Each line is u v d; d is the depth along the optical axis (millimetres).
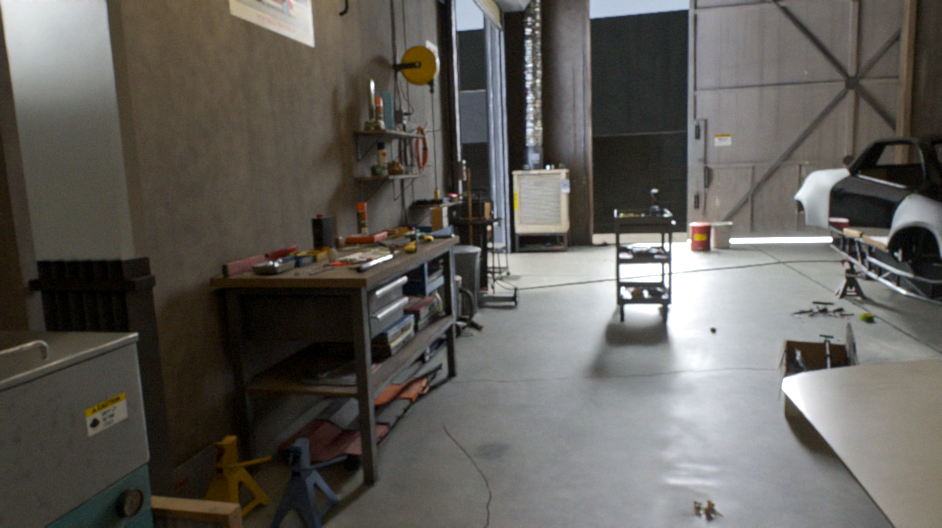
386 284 2743
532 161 9650
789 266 7444
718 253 8731
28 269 1649
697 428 3019
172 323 2387
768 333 4616
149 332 1635
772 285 6365
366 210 4279
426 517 2336
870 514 2237
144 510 1441
